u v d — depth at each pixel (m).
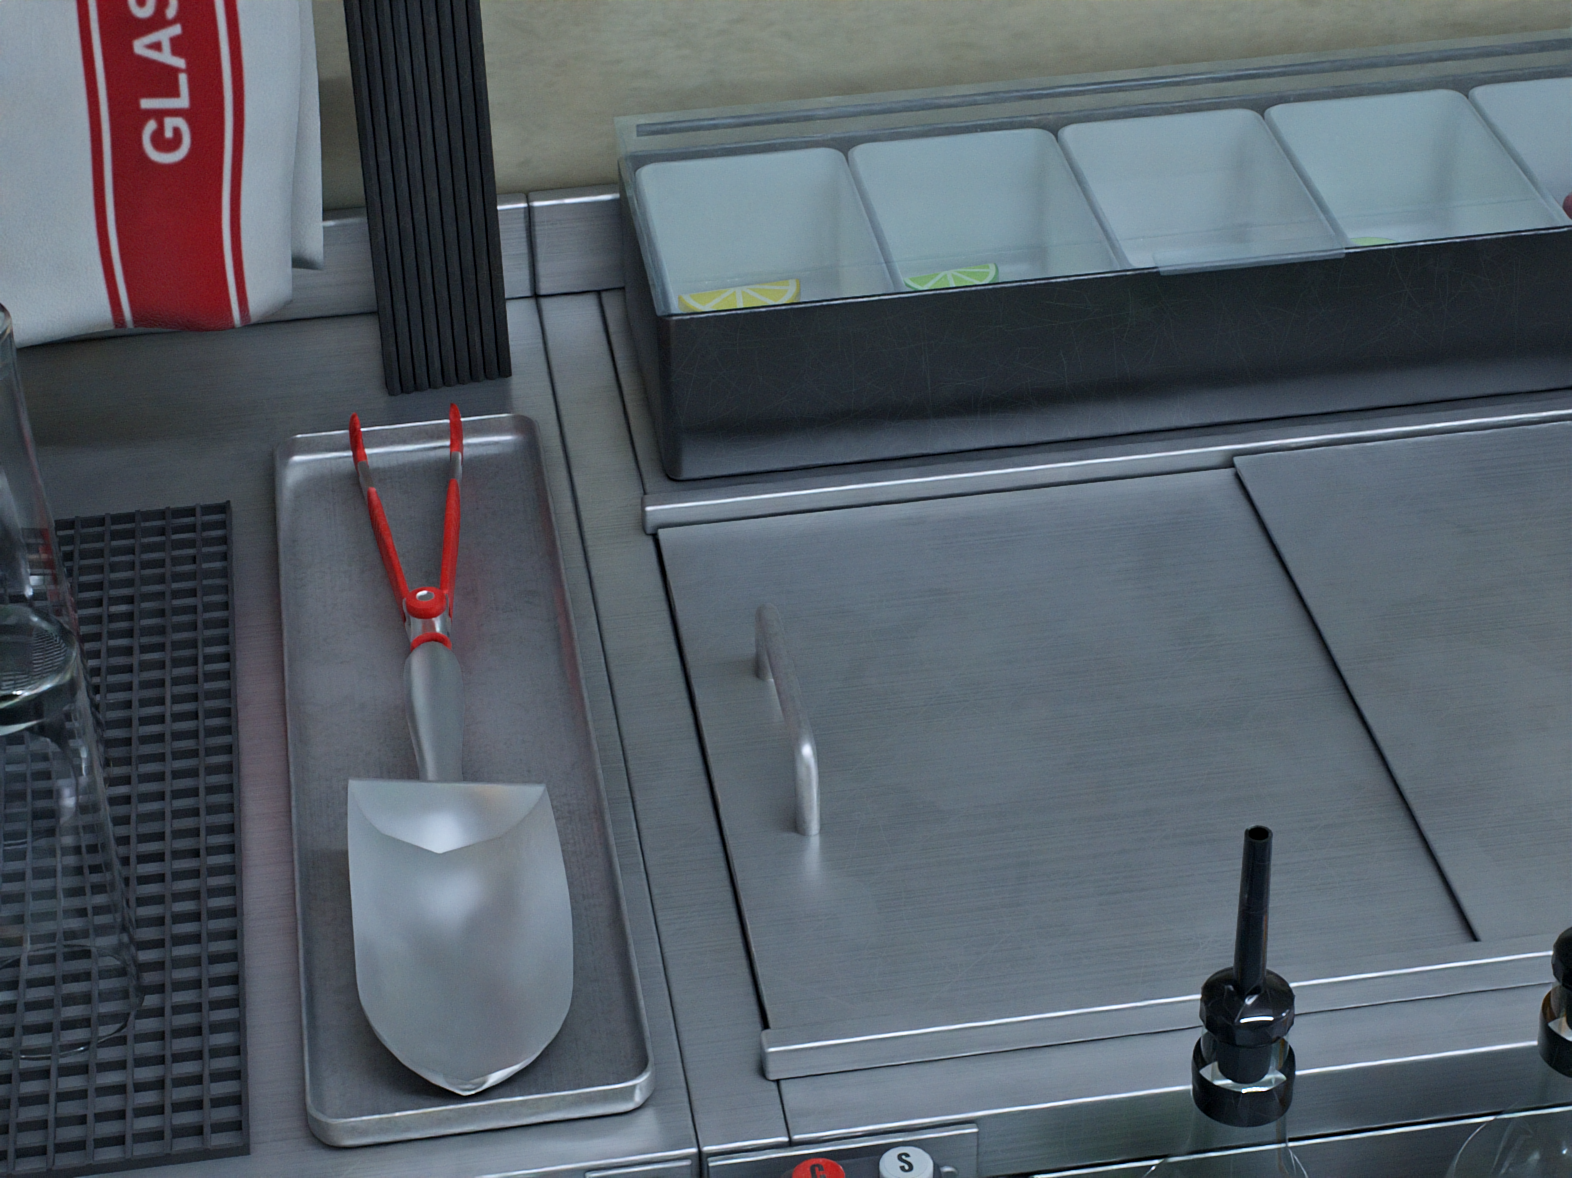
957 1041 1.111
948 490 1.400
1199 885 1.181
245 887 1.202
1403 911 1.166
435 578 1.363
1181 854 1.196
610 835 1.199
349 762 1.260
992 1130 1.098
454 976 1.148
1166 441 1.415
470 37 1.410
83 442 1.464
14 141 1.327
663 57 1.520
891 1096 1.101
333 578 1.365
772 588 1.345
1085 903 1.174
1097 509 1.388
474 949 1.157
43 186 1.345
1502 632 1.297
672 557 1.366
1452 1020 1.125
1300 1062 1.110
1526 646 1.288
